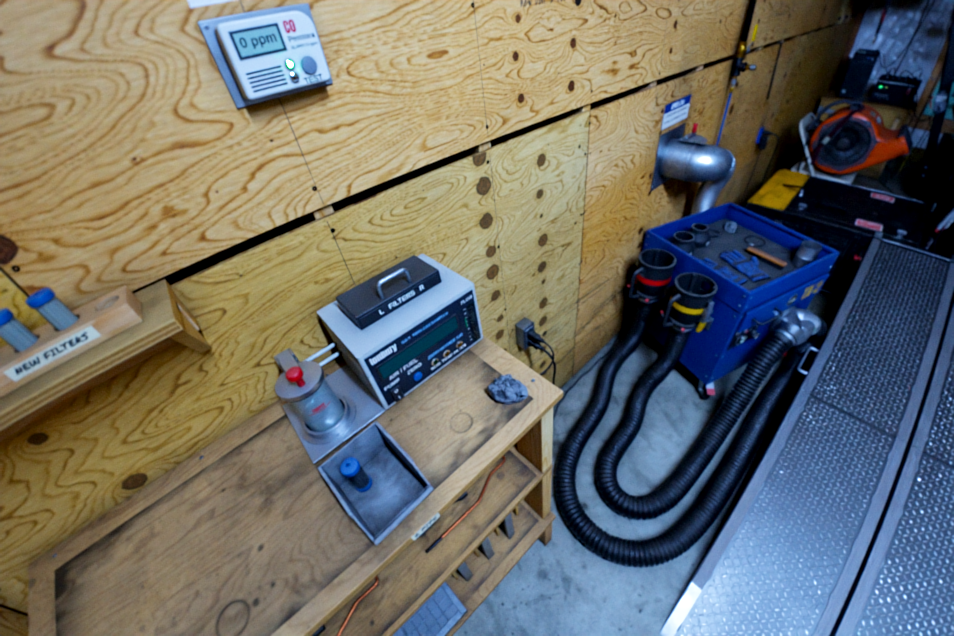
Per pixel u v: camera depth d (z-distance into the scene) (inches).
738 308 50.89
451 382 27.97
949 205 75.12
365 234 27.56
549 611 45.26
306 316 27.12
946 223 61.29
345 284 28.26
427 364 27.08
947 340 52.61
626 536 50.84
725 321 53.88
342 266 27.40
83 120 14.64
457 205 32.59
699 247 63.35
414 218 30.02
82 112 14.50
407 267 27.30
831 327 59.66
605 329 73.14
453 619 36.49
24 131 13.34
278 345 26.53
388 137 25.36
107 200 16.51
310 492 22.42
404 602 28.00
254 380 26.35
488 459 22.96
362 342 23.38
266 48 17.21
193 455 25.22
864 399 51.53
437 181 29.95
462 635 44.25
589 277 57.60
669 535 47.75
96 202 16.23
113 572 19.41
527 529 43.21
